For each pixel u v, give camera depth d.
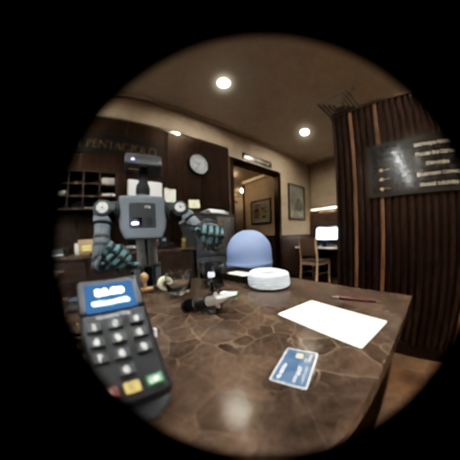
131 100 1.838
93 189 1.625
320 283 0.759
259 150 3.329
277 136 3.191
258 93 2.102
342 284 1.748
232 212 2.925
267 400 0.213
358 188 1.589
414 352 1.291
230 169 2.883
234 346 0.337
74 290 1.255
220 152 2.732
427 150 1.154
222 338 0.366
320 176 4.323
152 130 2.041
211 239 0.581
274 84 1.955
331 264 4.240
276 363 0.286
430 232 1.210
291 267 4.053
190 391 0.225
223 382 0.245
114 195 1.590
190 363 0.286
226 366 0.280
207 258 2.149
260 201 4.390
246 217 4.809
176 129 2.266
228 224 2.348
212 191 2.657
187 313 0.493
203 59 1.522
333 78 1.830
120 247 0.495
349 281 1.669
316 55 1.514
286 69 1.727
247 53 1.501
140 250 1.020
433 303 1.207
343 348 0.314
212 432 0.166
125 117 1.824
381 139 1.412
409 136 1.261
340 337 0.349
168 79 1.722
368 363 0.267
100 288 0.222
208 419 0.183
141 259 1.024
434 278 1.202
